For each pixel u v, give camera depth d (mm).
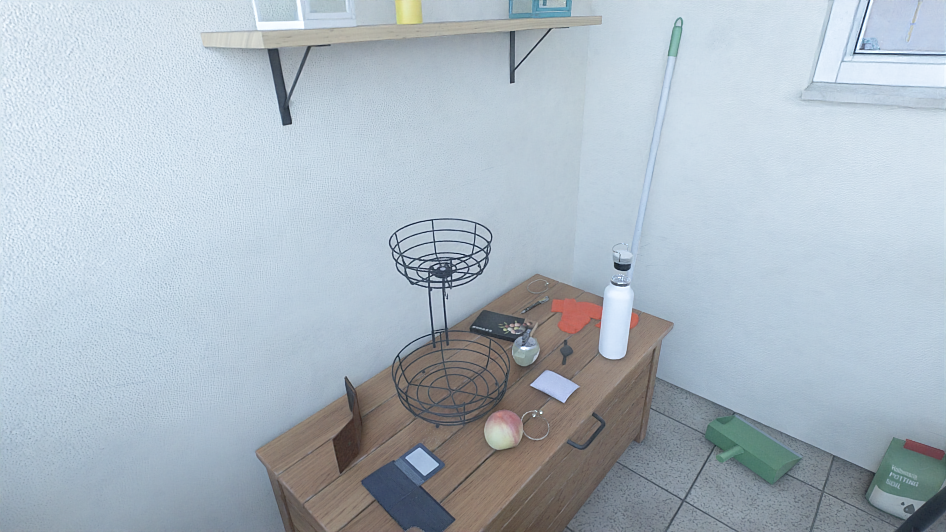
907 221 1258
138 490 942
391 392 1230
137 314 854
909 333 1338
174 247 868
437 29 901
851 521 1382
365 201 1151
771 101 1367
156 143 803
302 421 1151
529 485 1070
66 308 775
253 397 1074
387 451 1063
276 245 1013
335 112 1028
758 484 1499
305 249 1067
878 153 1250
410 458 1041
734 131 1456
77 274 773
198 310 931
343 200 1105
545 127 1611
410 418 1148
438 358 1347
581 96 1722
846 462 1560
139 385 889
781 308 1541
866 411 1479
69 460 838
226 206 915
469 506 938
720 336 1710
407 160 1211
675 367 1877
